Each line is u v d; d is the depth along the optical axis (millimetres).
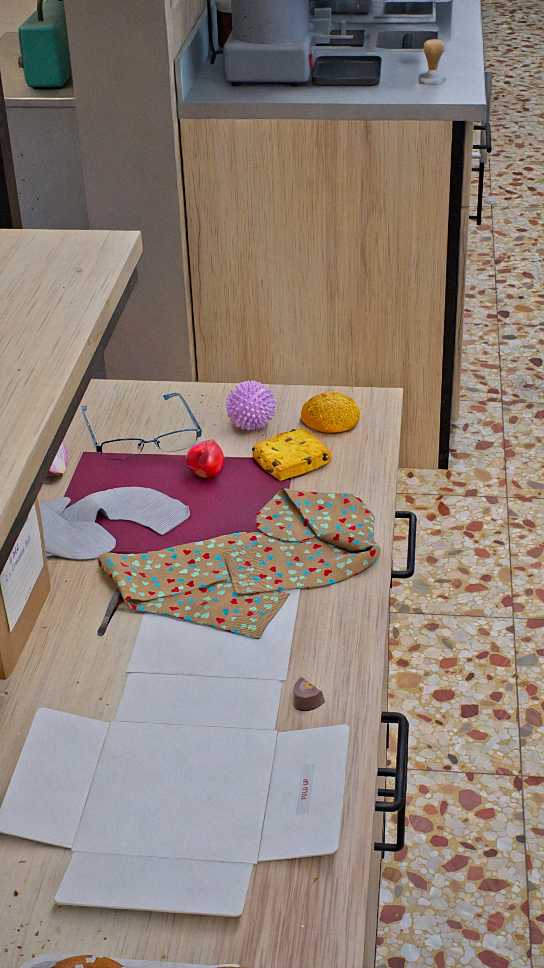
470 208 4670
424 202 2926
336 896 1111
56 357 912
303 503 1569
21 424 839
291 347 3157
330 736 1246
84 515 1557
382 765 1943
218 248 3040
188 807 1195
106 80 2794
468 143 2873
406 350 3127
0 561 778
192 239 3035
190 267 3074
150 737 1270
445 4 3471
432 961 2117
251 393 1700
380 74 2959
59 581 1480
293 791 1199
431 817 2364
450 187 2901
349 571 1466
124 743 1264
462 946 2138
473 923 2174
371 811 1187
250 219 2993
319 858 1145
